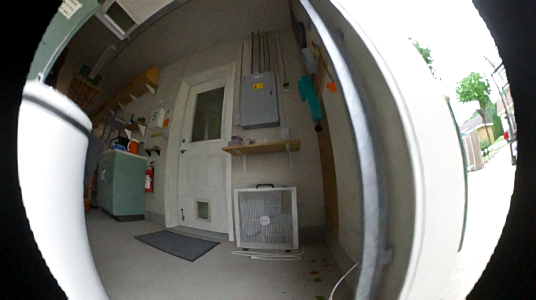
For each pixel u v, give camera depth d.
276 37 1.775
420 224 0.142
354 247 0.452
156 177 1.566
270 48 1.725
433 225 0.128
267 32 1.848
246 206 1.141
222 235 1.327
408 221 0.185
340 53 0.360
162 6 0.822
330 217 0.920
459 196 0.121
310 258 0.782
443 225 0.123
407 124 0.194
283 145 1.117
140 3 0.650
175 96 1.833
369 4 0.315
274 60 1.648
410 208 0.187
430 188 0.150
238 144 1.151
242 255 0.893
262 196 1.196
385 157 0.297
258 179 1.317
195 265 0.668
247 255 0.893
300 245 1.033
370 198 0.255
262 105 1.372
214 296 0.406
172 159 1.618
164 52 1.891
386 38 0.258
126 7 0.589
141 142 1.672
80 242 0.097
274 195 1.130
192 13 1.350
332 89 0.541
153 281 0.380
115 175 1.118
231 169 1.377
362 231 0.231
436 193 0.143
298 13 1.027
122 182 1.206
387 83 0.225
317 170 1.237
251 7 1.427
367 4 0.316
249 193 1.230
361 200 0.252
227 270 0.665
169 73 2.088
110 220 0.951
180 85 1.862
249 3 1.361
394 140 0.254
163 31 1.480
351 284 0.384
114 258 0.391
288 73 1.549
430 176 0.156
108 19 0.571
